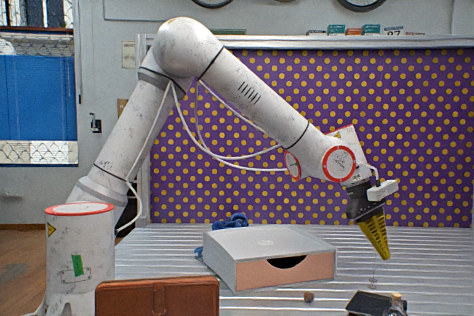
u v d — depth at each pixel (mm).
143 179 1524
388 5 4388
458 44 1468
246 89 791
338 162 857
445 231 1501
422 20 4407
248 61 1513
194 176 1553
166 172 1552
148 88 870
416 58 1511
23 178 4512
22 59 4491
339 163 858
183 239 1335
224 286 937
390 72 1516
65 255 706
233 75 780
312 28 4399
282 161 1547
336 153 854
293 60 1512
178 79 874
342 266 1088
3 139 4567
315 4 4377
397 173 1550
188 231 1441
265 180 1554
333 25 4254
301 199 1560
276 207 1563
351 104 1527
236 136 1539
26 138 4569
